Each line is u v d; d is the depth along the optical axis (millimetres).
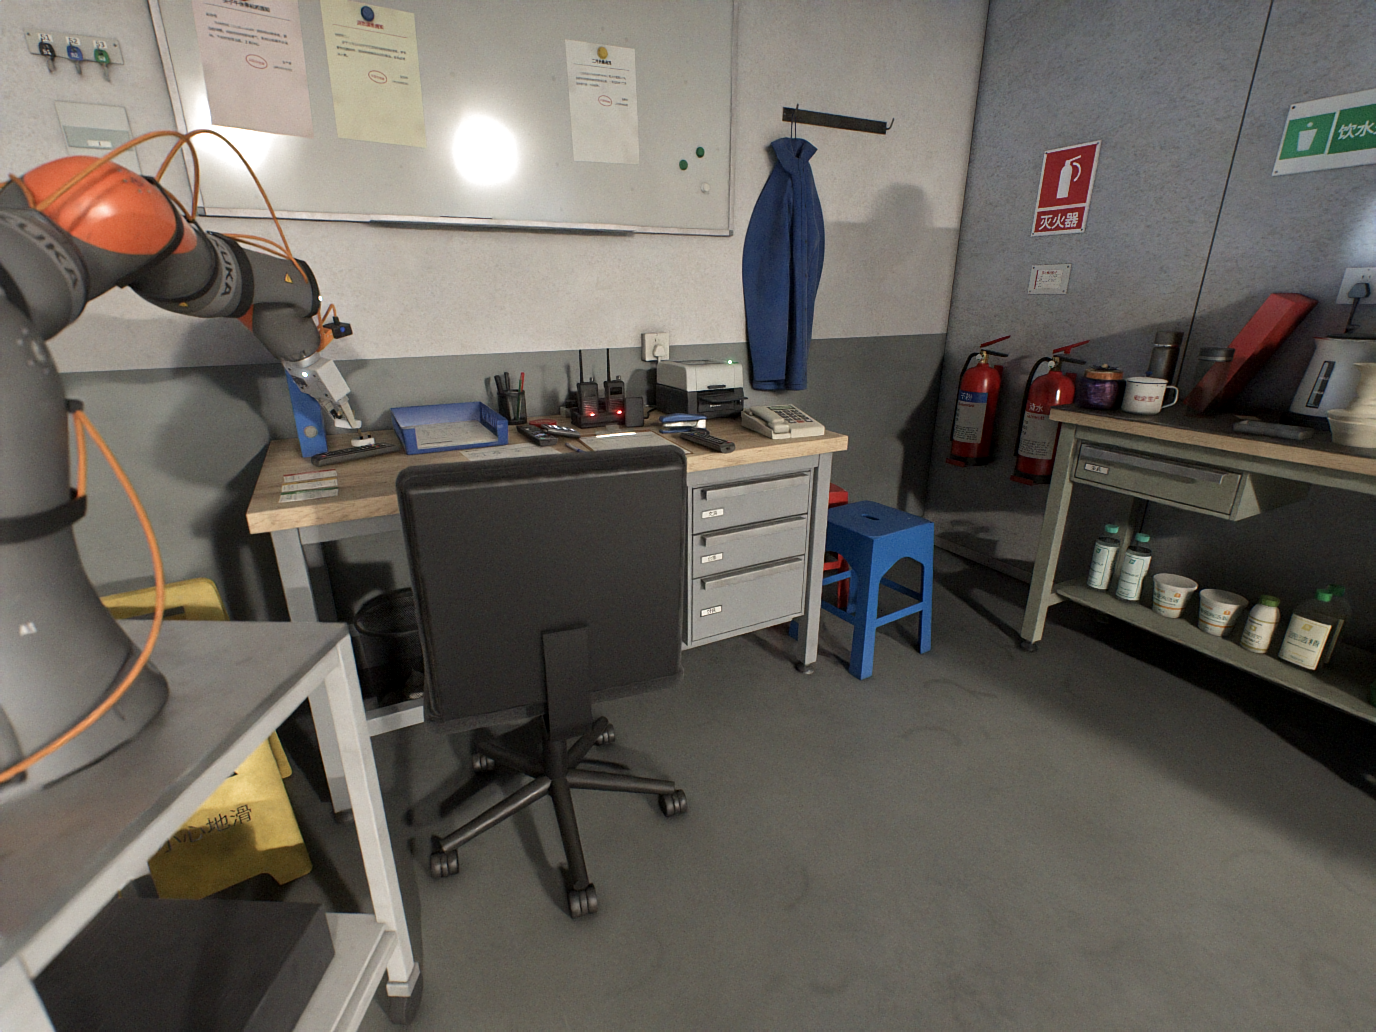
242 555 1808
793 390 2321
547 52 1782
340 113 1613
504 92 1763
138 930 867
